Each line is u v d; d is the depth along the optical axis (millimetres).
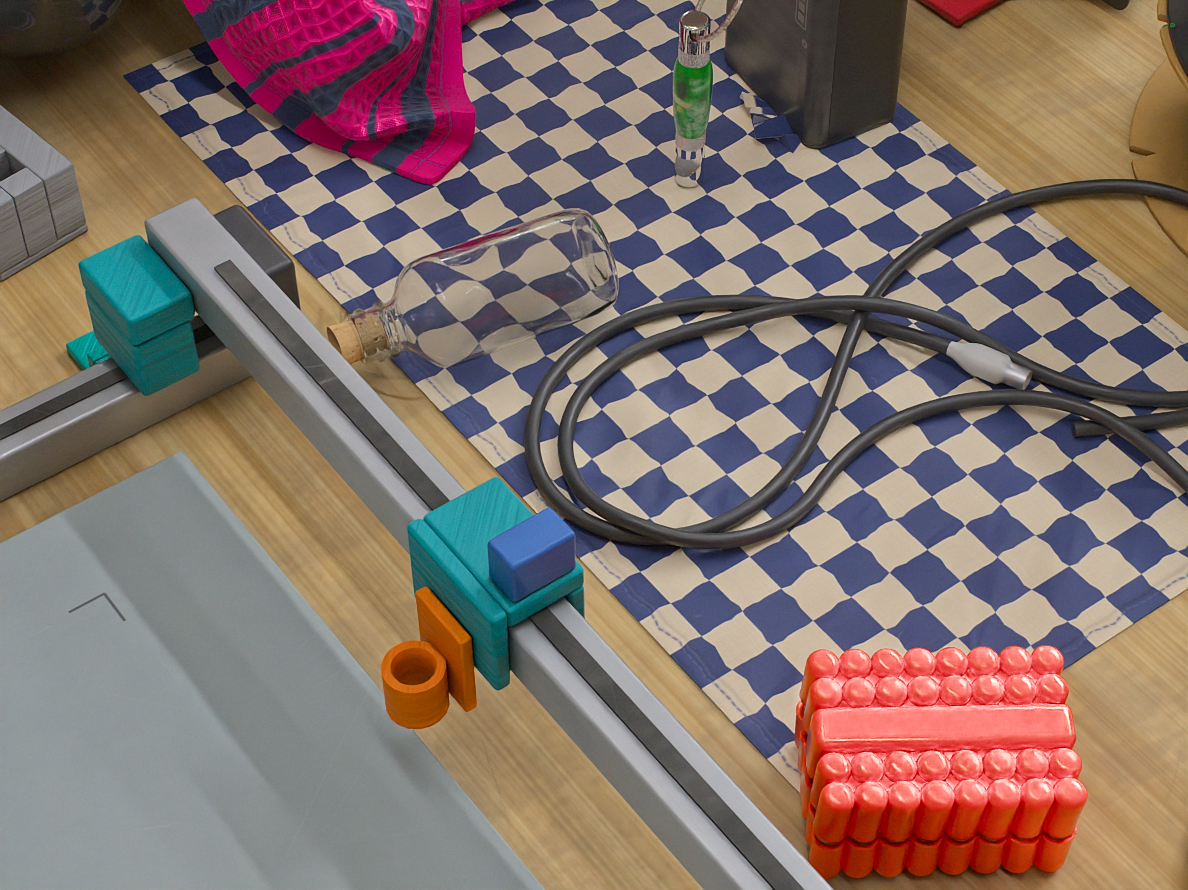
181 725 714
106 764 704
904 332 837
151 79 943
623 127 922
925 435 813
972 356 824
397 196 896
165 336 770
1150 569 773
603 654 656
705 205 891
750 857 611
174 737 711
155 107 932
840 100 897
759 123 909
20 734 712
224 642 734
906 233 880
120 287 766
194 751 707
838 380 822
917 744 675
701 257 873
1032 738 676
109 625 739
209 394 810
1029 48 953
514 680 732
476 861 681
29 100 937
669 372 834
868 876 698
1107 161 907
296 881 677
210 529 765
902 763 670
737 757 726
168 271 771
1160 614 762
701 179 896
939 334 845
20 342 847
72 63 952
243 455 795
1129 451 807
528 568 648
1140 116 920
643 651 754
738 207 891
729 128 920
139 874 679
